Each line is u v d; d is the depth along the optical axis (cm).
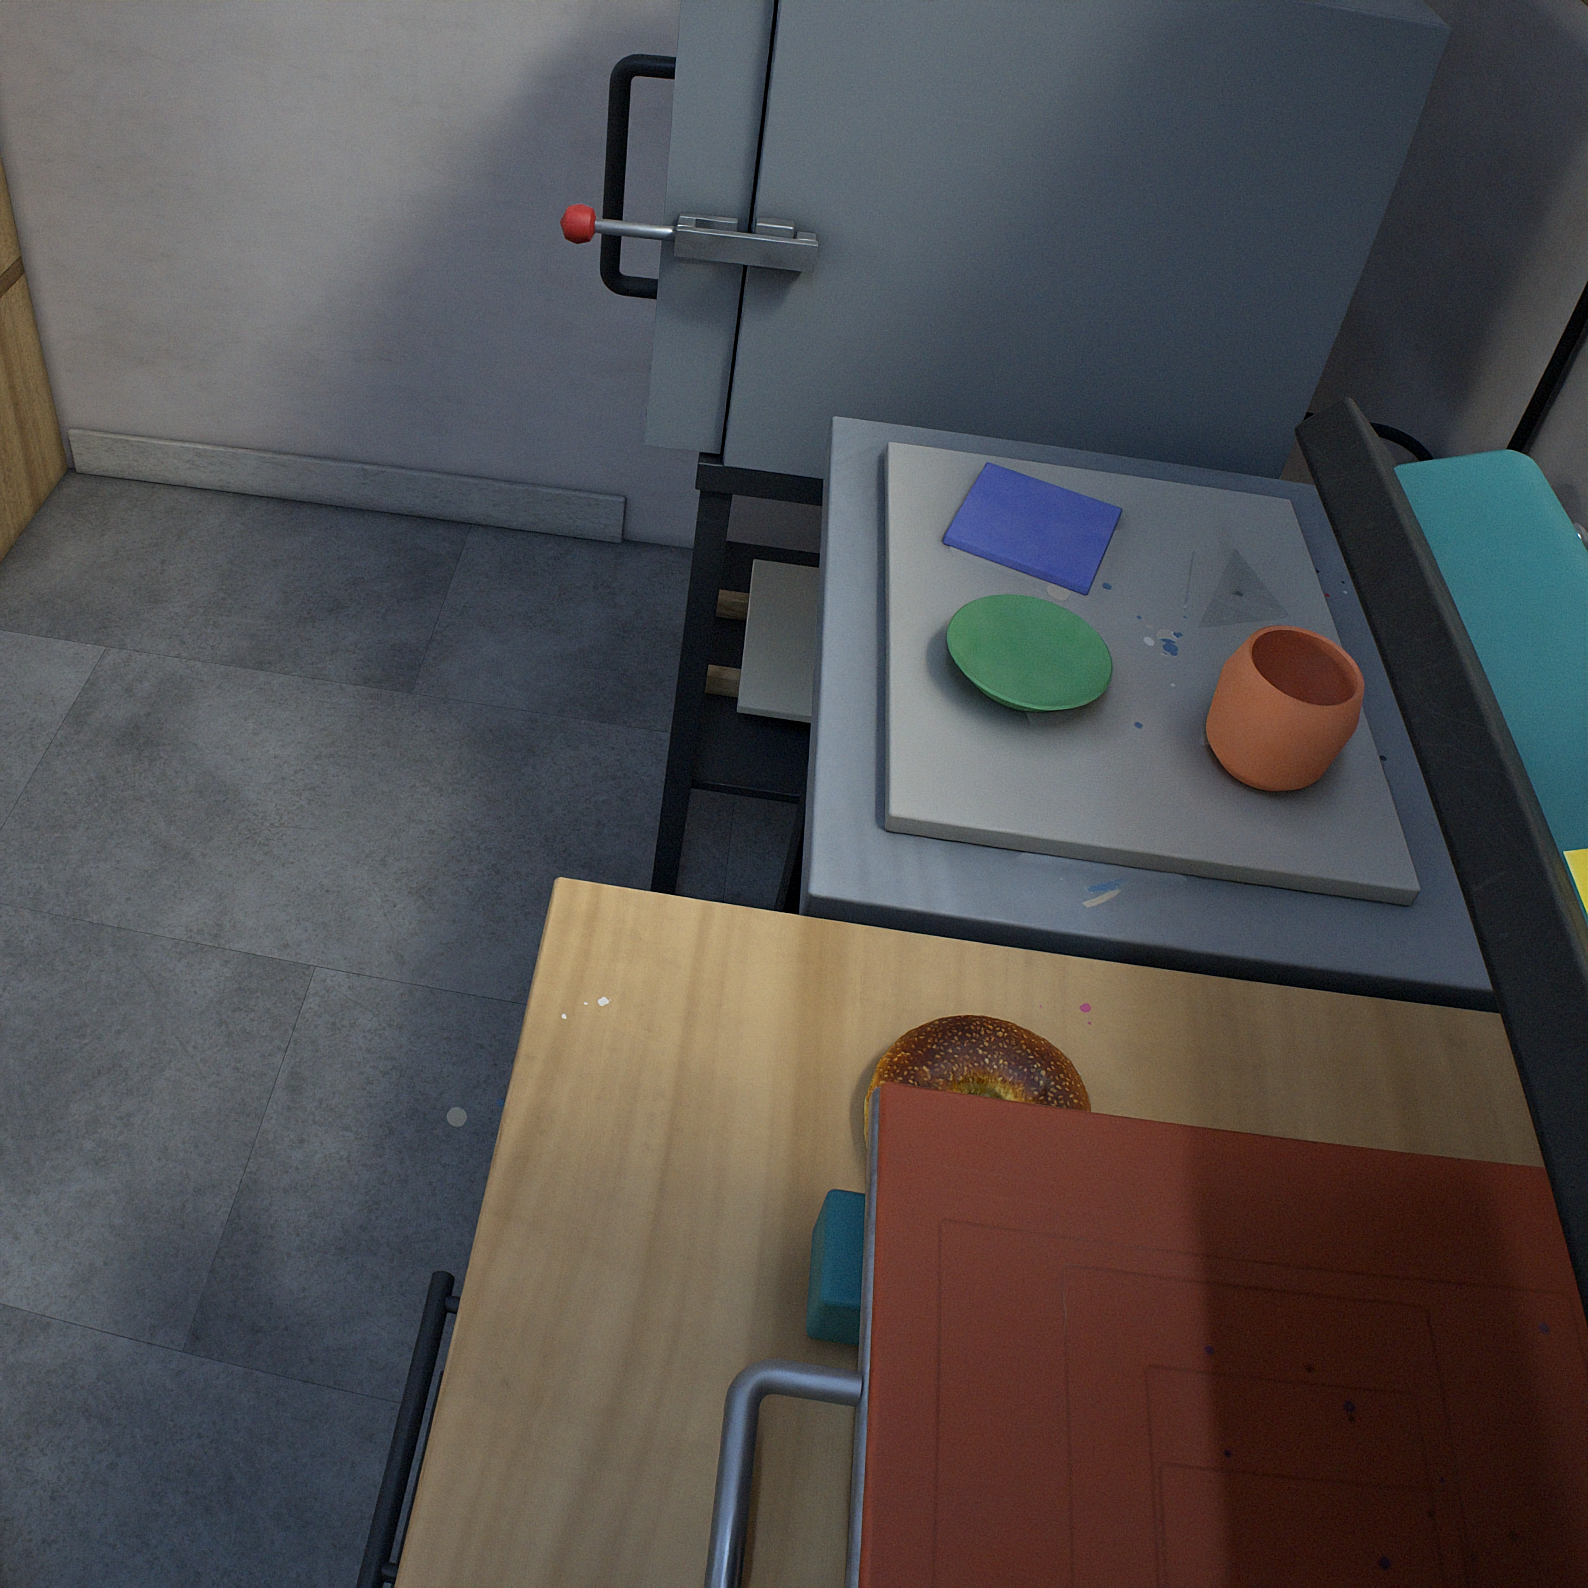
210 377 218.8
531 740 191.7
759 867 176.0
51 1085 151.8
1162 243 103.3
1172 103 96.3
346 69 181.3
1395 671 26.2
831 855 75.0
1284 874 72.4
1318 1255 48.0
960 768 77.7
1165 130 97.7
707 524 130.5
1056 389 113.4
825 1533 50.2
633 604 212.6
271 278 204.8
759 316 114.8
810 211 107.9
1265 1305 46.7
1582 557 27.4
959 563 91.0
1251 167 97.9
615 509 218.9
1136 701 81.7
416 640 206.1
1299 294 103.4
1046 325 109.9
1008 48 96.4
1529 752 24.4
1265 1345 45.6
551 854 177.2
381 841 178.4
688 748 150.3
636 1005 68.0
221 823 180.1
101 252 207.3
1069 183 102.0
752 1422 45.2
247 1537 118.2
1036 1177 50.7
